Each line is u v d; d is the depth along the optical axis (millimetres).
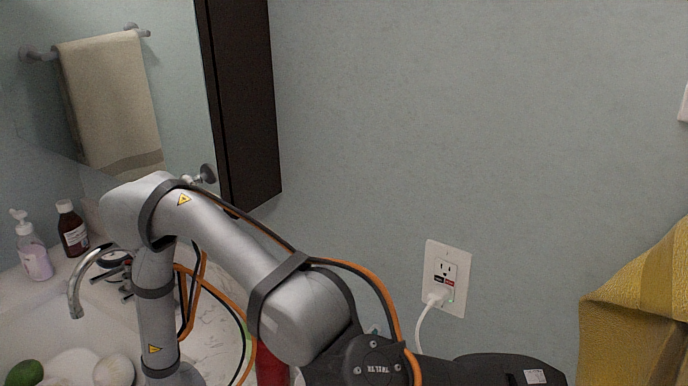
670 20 511
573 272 677
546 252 687
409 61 689
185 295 725
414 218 789
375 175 799
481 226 728
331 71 767
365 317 943
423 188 758
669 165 563
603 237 636
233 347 1041
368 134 775
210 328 1087
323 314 461
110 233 577
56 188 1314
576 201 637
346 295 483
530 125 632
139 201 530
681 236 544
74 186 1351
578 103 590
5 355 1159
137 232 546
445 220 758
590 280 668
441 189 741
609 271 649
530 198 669
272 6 781
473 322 805
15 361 1176
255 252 496
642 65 540
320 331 455
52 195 1310
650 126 558
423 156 736
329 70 769
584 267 665
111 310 1147
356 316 493
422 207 772
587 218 638
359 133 784
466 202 726
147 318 655
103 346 1222
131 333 1141
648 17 521
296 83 815
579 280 676
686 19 504
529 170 655
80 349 1264
